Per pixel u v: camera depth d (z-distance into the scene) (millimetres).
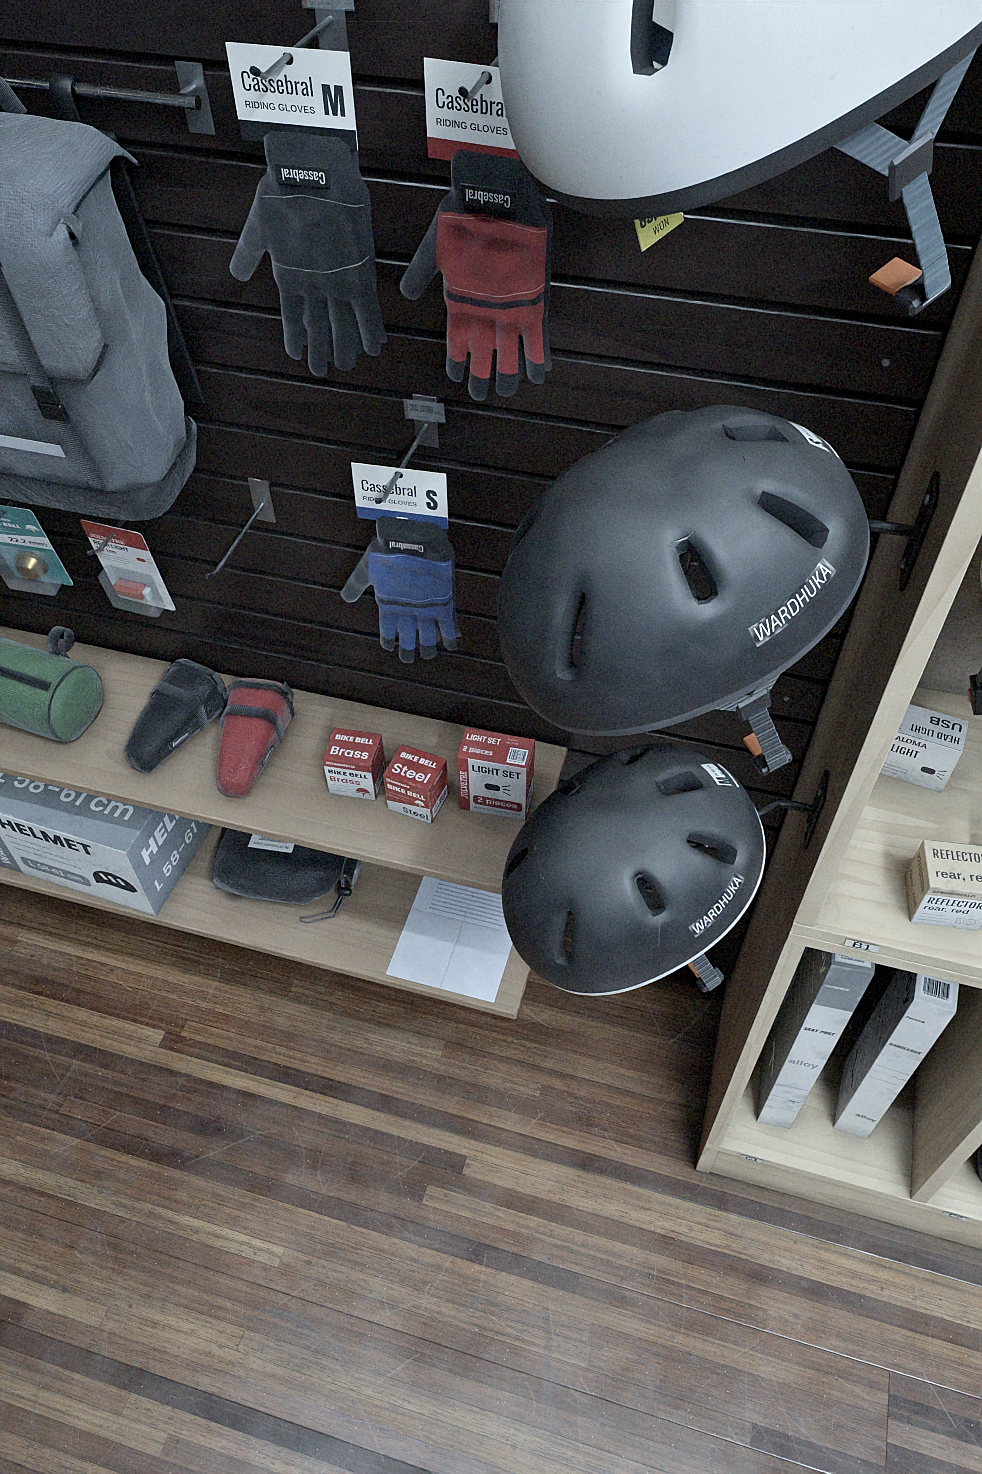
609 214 477
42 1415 1529
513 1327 1593
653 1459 1487
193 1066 1858
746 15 402
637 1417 1519
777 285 947
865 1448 1492
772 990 1256
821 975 1330
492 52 874
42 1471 1487
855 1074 1586
